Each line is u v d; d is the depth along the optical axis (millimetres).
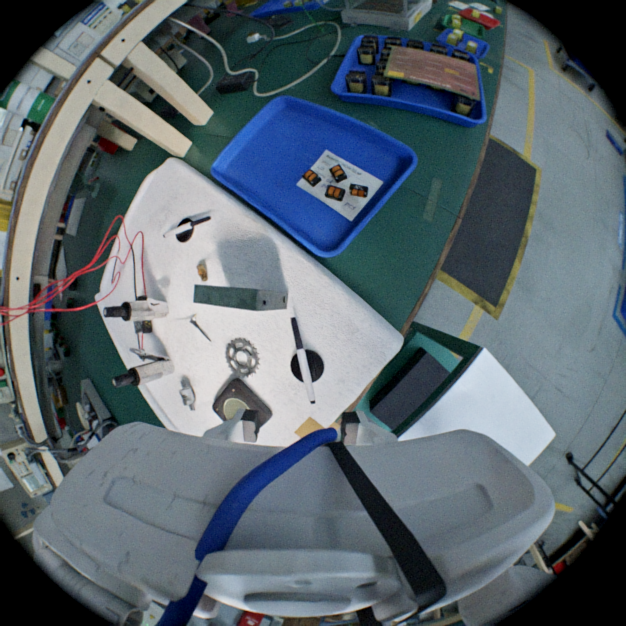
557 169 616
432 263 293
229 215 351
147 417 497
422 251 297
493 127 749
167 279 400
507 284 815
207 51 446
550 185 660
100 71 128
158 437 77
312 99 336
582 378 611
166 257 400
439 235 287
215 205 361
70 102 126
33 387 267
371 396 829
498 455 56
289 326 325
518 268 791
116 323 474
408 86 274
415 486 57
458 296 907
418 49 222
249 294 231
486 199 824
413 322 863
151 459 62
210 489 56
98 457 51
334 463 74
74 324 678
